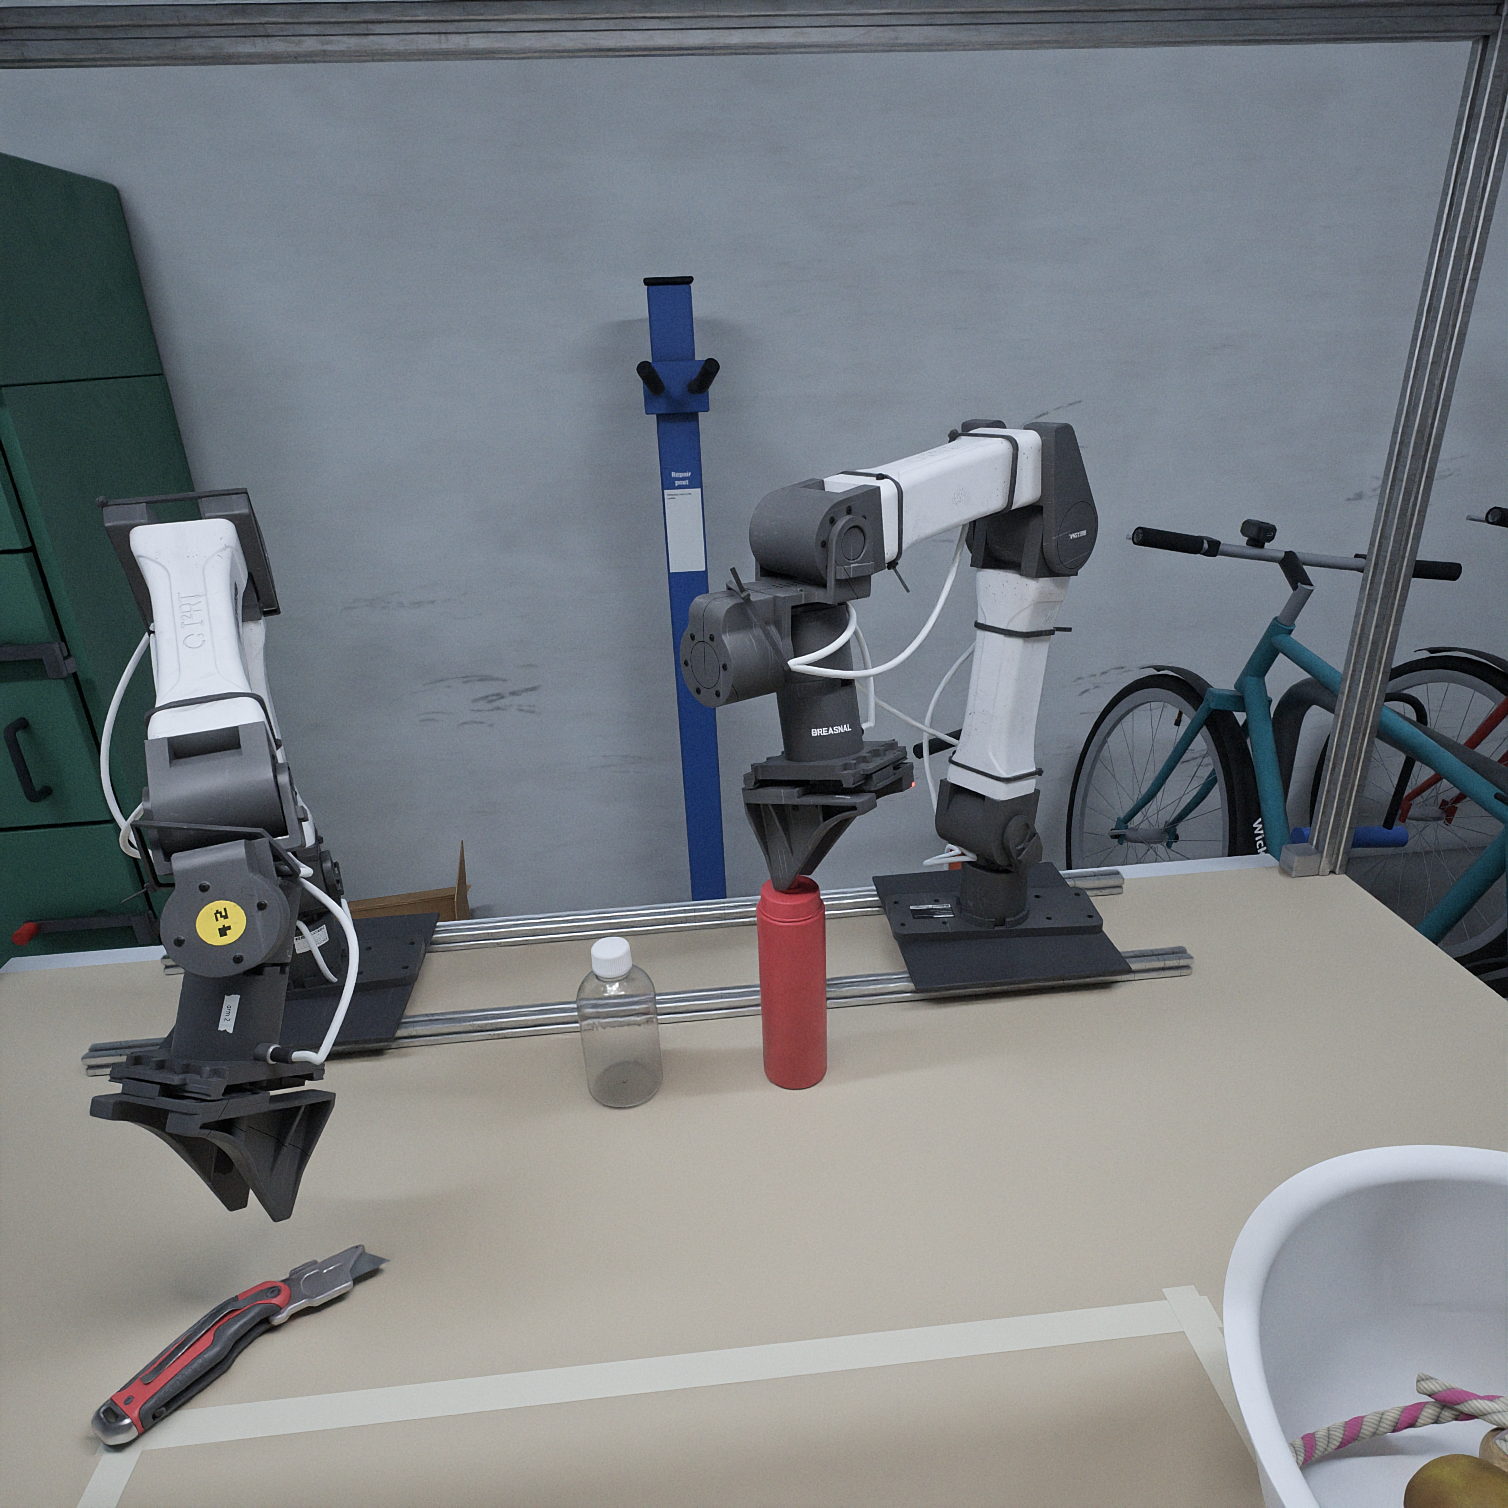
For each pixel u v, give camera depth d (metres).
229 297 1.850
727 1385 0.572
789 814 0.712
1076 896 0.976
